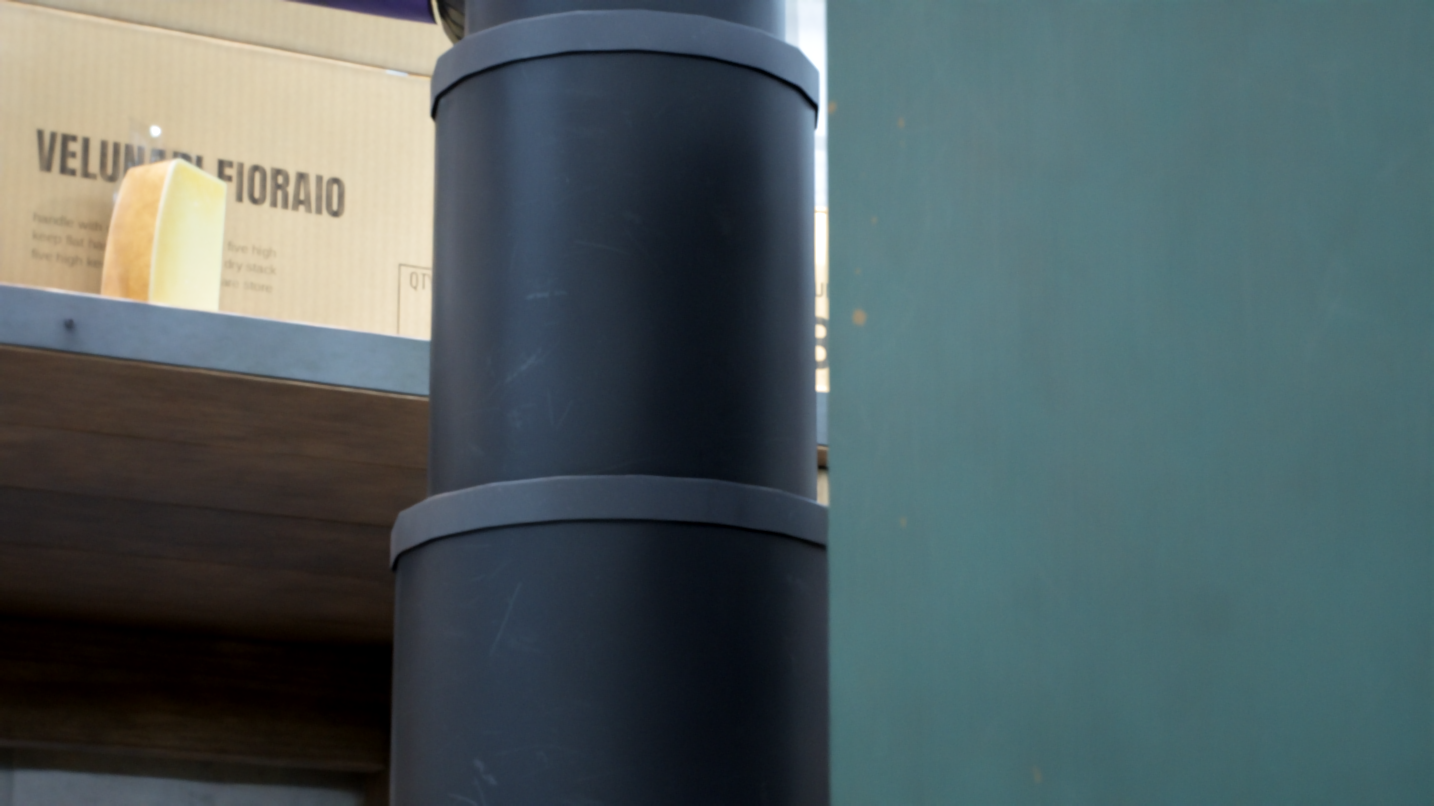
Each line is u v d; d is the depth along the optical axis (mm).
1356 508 692
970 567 821
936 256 852
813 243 1380
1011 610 803
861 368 880
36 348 2003
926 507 843
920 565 842
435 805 1285
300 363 2068
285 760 2785
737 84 1349
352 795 2882
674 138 1332
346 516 2390
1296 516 710
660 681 1268
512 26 1349
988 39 842
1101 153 791
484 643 1284
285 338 2067
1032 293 810
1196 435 744
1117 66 789
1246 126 741
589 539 1280
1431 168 683
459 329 1342
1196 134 757
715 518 1286
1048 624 788
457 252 1352
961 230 843
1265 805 708
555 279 1319
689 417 1307
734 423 1316
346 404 2110
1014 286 818
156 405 2113
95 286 2183
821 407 2216
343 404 2110
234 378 2055
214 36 2259
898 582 851
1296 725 702
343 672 2820
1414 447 678
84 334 2014
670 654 1272
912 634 842
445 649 1297
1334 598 695
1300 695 702
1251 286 733
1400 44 697
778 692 1288
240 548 2483
